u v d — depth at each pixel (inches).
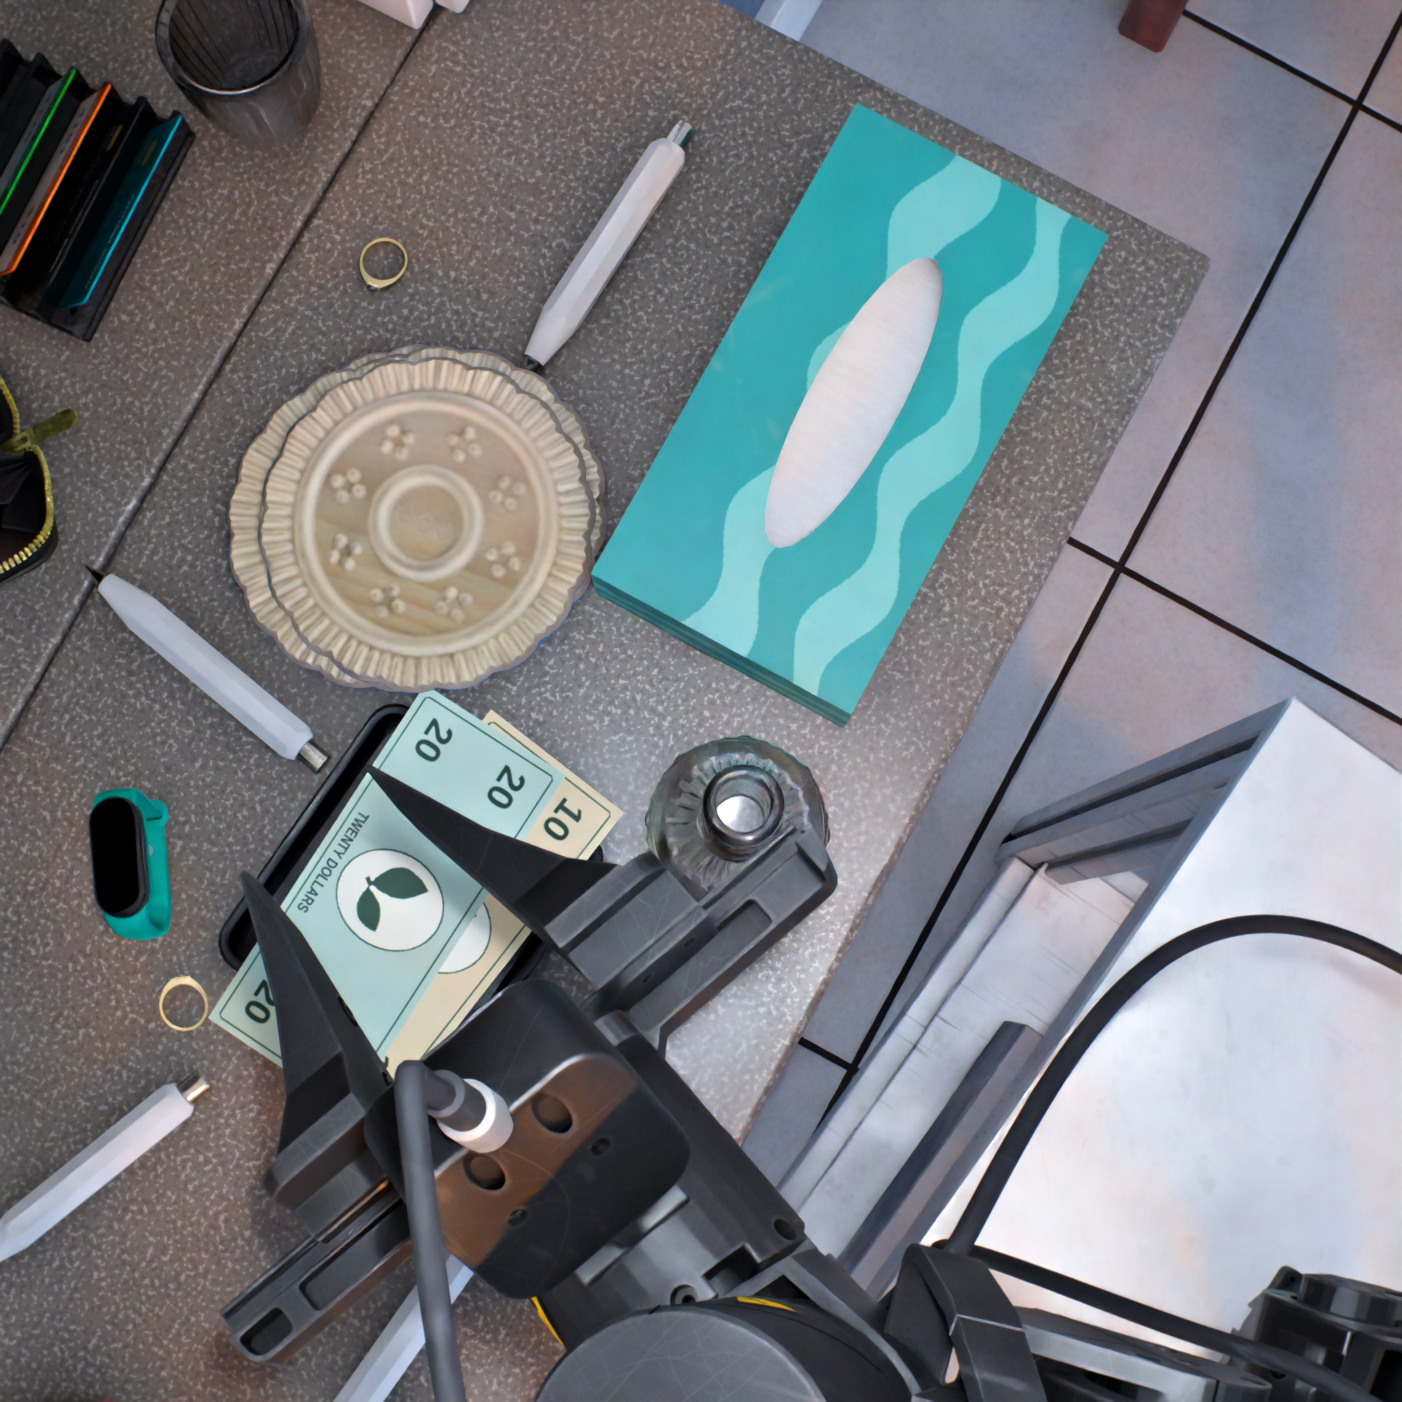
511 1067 16.09
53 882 35.62
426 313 36.69
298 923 34.88
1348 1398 19.04
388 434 35.48
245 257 36.81
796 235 34.79
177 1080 35.24
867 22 70.12
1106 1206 34.61
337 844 35.03
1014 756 67.39
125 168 37.01
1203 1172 34.67
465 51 37.22
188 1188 35.04
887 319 35.10
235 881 35.61
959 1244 18.07
